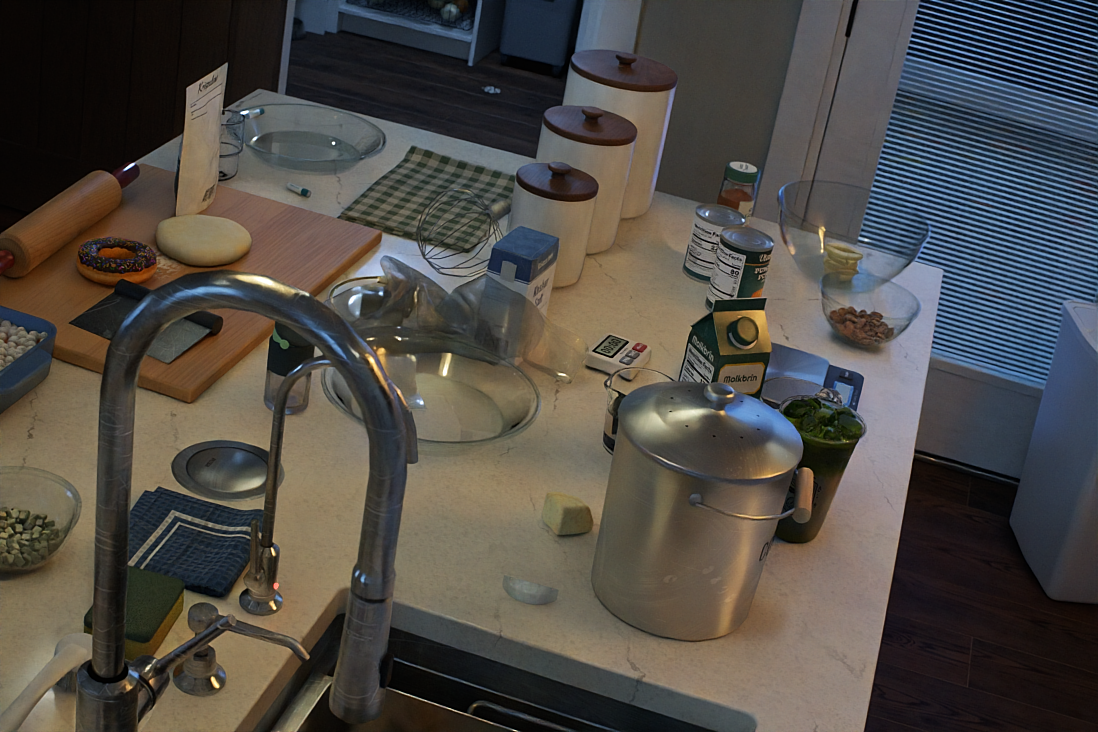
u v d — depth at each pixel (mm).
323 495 1694
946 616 3335
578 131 2285
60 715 1325
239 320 1972
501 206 2221
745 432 1519
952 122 6663
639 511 1522
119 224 2165
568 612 1580
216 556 1546
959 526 3676
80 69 4130
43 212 2019
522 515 1722
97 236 2121
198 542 1564
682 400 1555
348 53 6090
